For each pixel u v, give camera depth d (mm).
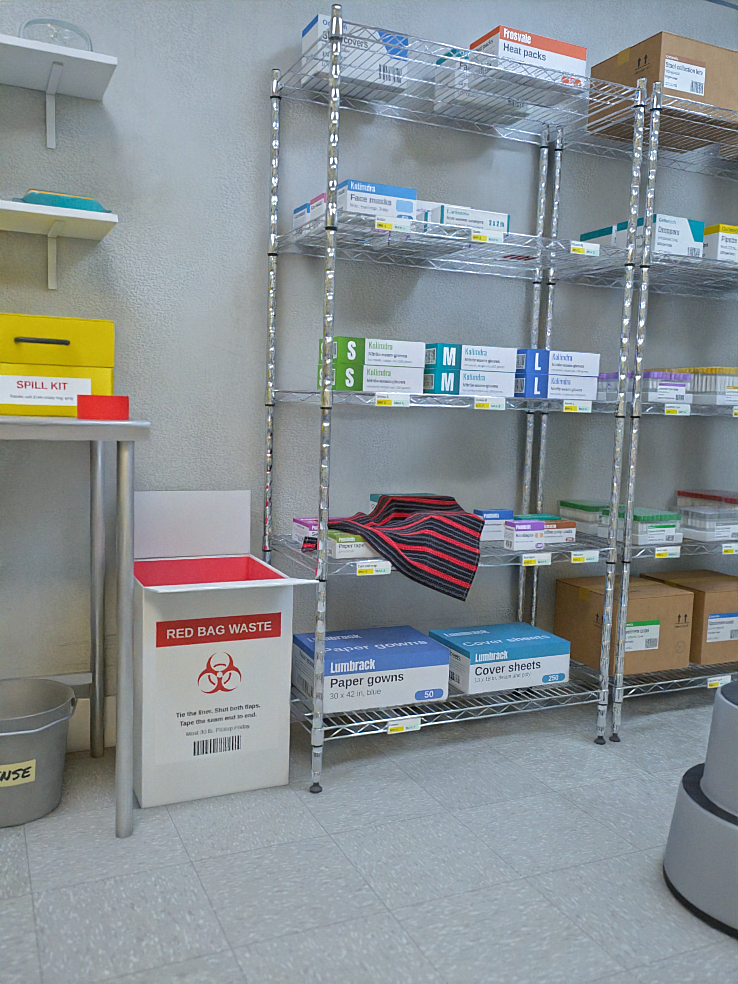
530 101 2409
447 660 2325
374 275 2538
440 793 2131
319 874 1750
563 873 1785
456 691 2799
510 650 2427
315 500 2537
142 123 2225
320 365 2175
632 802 2118
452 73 2414
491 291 2708
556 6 2694
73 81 2045
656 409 3037
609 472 2981
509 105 2480
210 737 2054
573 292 2837
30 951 1485
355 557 2132
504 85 2296
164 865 1766
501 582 2843
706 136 2668
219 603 2028
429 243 2327
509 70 2212
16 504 2198
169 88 2243
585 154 2798
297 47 2371
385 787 2154
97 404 1752
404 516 2381
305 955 1495
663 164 2933
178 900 1646
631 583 2786
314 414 2506
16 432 1661
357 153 2475
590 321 2878
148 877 1721
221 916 1599
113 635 2335
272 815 1991
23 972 1432
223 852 1823
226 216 2339
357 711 2656
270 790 2117
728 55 2507
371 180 2502
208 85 2283
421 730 2537
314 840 1884
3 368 1827
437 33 2538
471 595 2800
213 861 1786
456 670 2441
